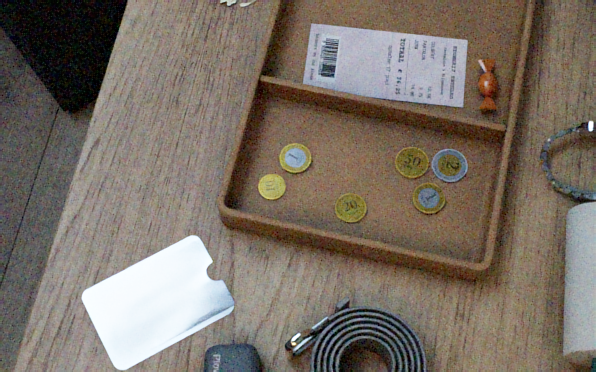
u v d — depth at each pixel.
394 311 0.656
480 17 0.737
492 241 0.642
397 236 0.671
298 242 0.675
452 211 0.677
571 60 0.727
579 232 0.633
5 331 1.532
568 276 0.632
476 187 0.684
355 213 0.675
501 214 0.681
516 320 0.652
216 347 0.620
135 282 0.665
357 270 0.667
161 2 0.751
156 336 0.650
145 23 0.744
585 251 0.624
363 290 0.661
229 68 0.728
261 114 0.708
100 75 1.612
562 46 0.732
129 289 0.663
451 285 0.662
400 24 0.735
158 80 0.725
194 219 0.683
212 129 0.709
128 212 0.685
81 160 0.701
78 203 0.689
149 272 0.667
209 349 0.620
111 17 1.501
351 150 0.696
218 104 0.717
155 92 0.722
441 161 0.689
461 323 0.652
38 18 1.387
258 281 0.665
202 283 0.663
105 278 0.667
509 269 0.666
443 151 0.692
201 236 0.678
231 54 0.733
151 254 0.673
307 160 0.691
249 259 0.671
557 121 0.708
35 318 0.657
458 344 0.646
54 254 0.674
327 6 0.742
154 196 0.690
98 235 0.679
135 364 0.644
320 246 0.667
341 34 0.732
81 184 0.694
